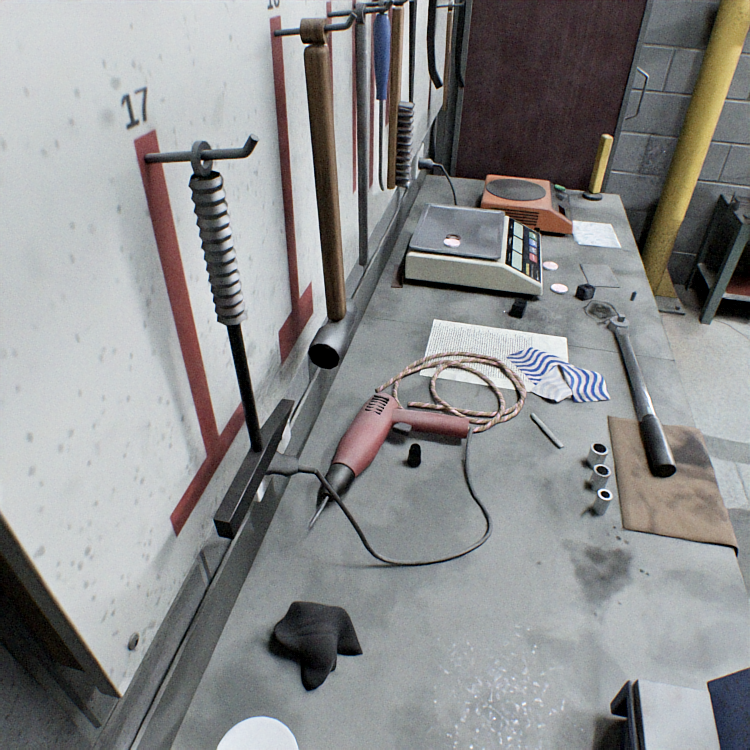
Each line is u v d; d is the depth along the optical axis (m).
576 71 1.804
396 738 0.615
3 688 0.351
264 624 0.718
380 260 1.407
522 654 0.693
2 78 0.219
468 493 0.895
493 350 1.198
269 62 0.468
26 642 0.374
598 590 0.763
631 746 0.539
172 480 0.416
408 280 1.434
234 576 0.723
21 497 0.267
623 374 1.145
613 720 0.631
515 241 1.451
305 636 0.666
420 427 0.967
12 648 0.362
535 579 0.776
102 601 0.347
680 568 0.791
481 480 0.917
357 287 1.245
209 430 0.466
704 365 2.607
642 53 2.578
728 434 2.241
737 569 0.789
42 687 0.394
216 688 0.653
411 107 0.829
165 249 0.360
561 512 0.868
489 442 0.986
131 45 0.294
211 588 0.660
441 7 1.319
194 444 0.443
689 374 2.550
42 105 0.242
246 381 0.422
